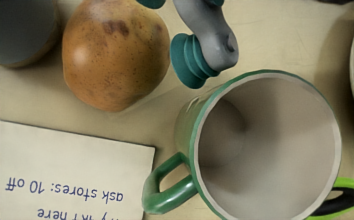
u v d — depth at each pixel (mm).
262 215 94
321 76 189
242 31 179
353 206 138
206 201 83
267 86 103
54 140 158
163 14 171
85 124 166
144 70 110
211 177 143
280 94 106
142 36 104
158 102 172
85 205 162
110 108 128
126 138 170
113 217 165
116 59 101
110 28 98
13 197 156
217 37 79
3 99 158
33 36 129
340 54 191
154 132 172
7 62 137
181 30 173
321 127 96
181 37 97
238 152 175
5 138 154
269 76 85
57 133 158
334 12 189
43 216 159
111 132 168
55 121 163
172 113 174
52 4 142
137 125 171
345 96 192
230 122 174
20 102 160
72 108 164
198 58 85
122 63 103
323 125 94
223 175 151
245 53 180
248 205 104
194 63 90
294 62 186
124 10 102
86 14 100
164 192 97
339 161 89
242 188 125
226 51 82
